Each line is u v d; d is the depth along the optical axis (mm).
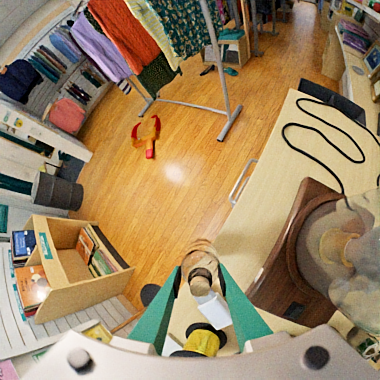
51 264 545
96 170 1711
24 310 240
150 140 1390
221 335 162
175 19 323
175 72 983
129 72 891
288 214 187
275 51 1306
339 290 101
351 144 165
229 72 1362
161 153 1378
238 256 196
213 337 152
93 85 2099
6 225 640
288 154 206
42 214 1318
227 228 212
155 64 804
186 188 1200
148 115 1616
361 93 246
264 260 182
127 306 1025
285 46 1283
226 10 963
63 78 1469
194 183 1188
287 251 146
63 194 1379
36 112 1363
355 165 157
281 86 1148
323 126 192
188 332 178
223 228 214
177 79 1665
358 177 151
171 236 1140
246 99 1236
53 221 912
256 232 197
